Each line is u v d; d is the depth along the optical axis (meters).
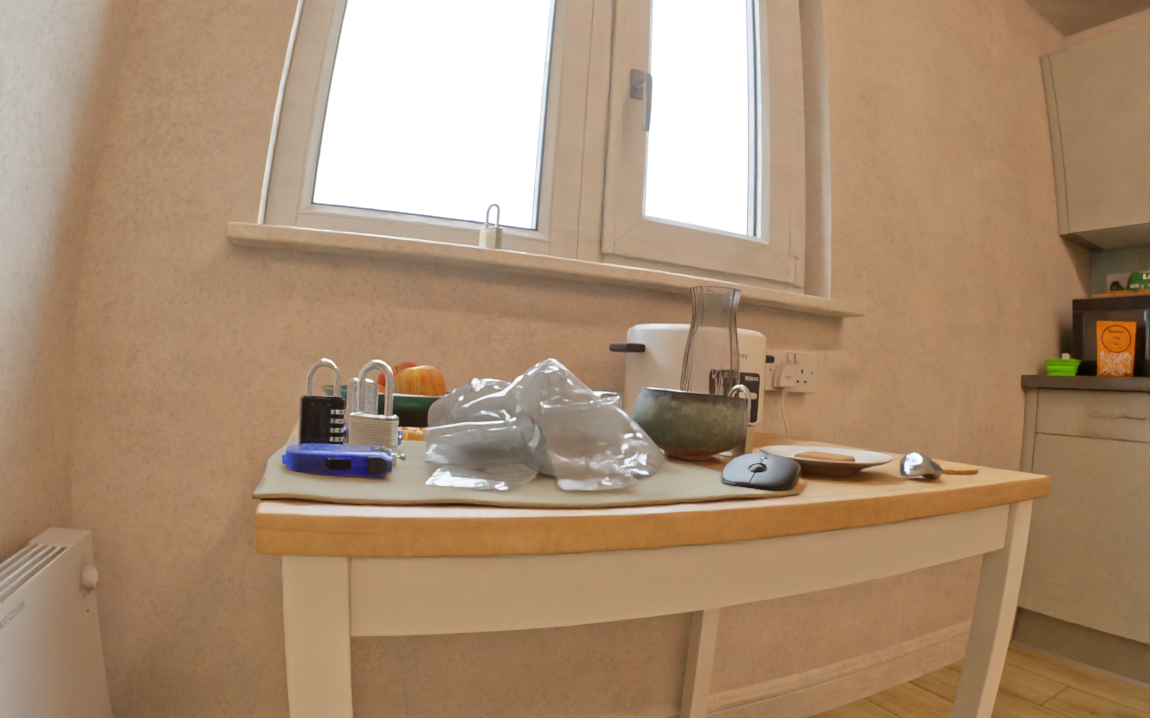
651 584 0.435
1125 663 1.321
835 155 1.413
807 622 1.390
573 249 1.256
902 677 1.526
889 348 1.480
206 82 0.905
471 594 0.386
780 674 1.364
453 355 1.077
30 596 0.505
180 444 0.904
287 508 0.332
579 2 1.258
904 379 1.504
